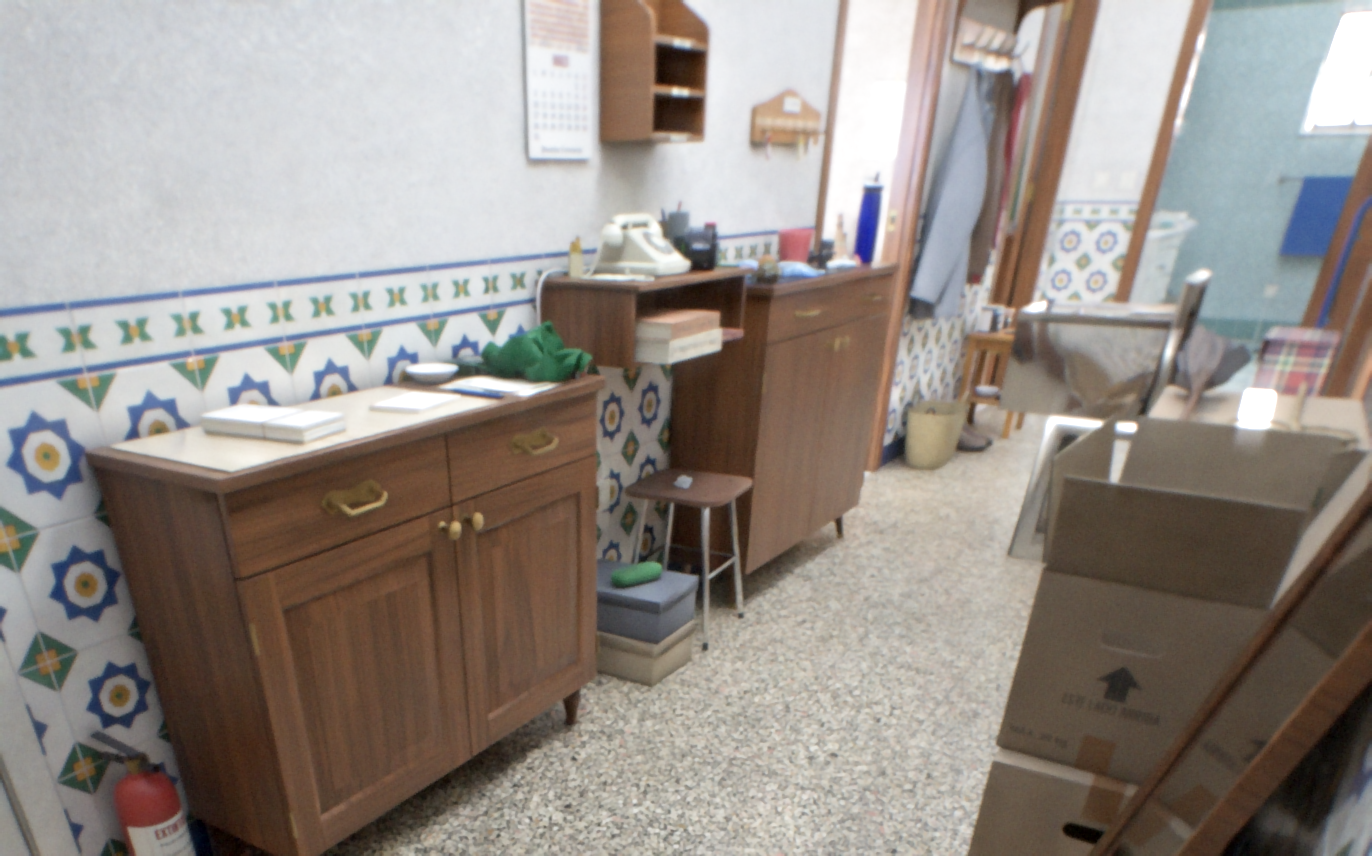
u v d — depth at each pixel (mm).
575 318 2244
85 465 1539
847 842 2024
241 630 1522
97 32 1366
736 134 2743
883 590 3246
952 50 3745
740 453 2840
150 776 1694
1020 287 5851
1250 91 7224
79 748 1685
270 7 1554
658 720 2487
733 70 2635
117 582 1645
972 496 4179
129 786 1677
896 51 4568
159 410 1610
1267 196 7438
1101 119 5462
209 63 1504
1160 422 1627
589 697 2602
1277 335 3624
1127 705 1470
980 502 4101
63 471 1514
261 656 1538
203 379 1657
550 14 2023
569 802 2166
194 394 1652
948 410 4701
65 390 1478
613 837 2049
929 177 3983
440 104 1883
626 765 2299
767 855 1989
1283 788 1175
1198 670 1392
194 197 1551
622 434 2742
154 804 1685
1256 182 7436
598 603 2622
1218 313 7926
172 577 1562
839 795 2178
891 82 4634
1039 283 5881
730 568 3035
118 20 1383
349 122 1735
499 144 2038
